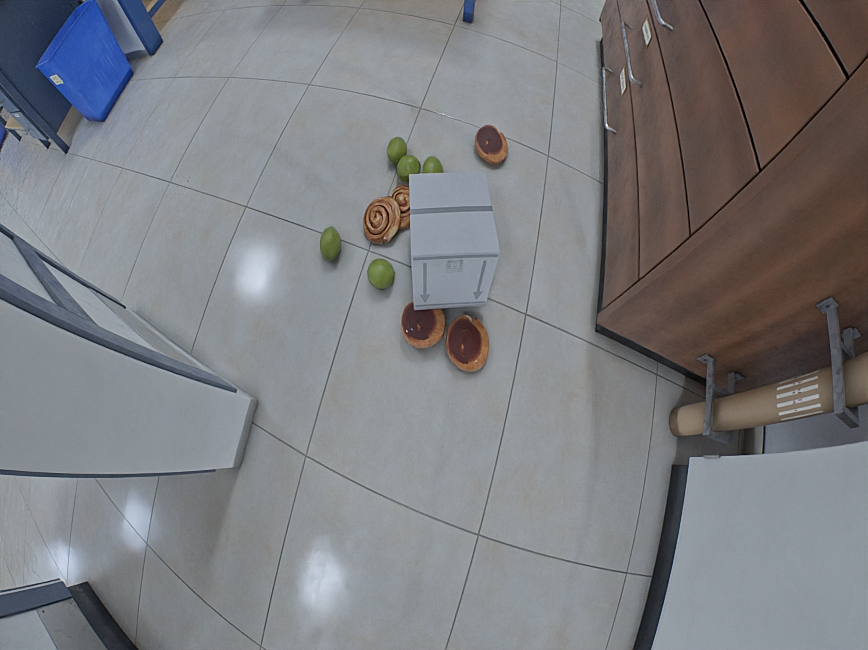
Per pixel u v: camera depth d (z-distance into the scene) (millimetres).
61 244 850
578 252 817
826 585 146
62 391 210
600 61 1041
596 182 879
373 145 897
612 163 743
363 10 1089
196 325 762
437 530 654
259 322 765
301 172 876
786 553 241
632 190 605
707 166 343
